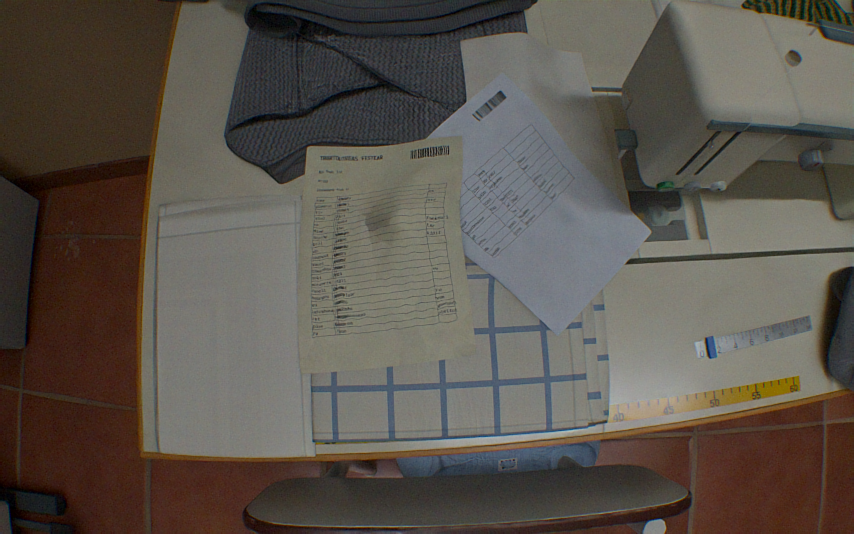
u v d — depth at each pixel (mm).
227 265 499
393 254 473
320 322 480
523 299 478
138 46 852
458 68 511
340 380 468
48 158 1182
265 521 402
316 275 493
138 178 1338
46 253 1295
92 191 1333
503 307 483
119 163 1257
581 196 519
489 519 405
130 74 928
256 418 468
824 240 511
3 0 641
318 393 467
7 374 1219
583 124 533
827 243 510
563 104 529
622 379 482
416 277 477
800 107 320
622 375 482
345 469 727
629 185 523
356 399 465
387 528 394
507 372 471
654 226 516
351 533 392
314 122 529
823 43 333
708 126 329
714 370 482
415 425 463
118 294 1268
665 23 350
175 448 462
